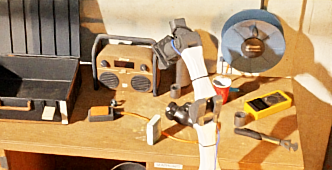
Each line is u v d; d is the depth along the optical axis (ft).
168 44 6.923
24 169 8.694
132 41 8.178
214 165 6.590
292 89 8.467
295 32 8.261
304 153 9.548
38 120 7.936
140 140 7.634
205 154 6.543
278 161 7.233
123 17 8.558
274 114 8.002
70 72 8.655
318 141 9.366
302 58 8.556
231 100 8.291
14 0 8.382
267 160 7.253
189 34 6.510
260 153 7.362
